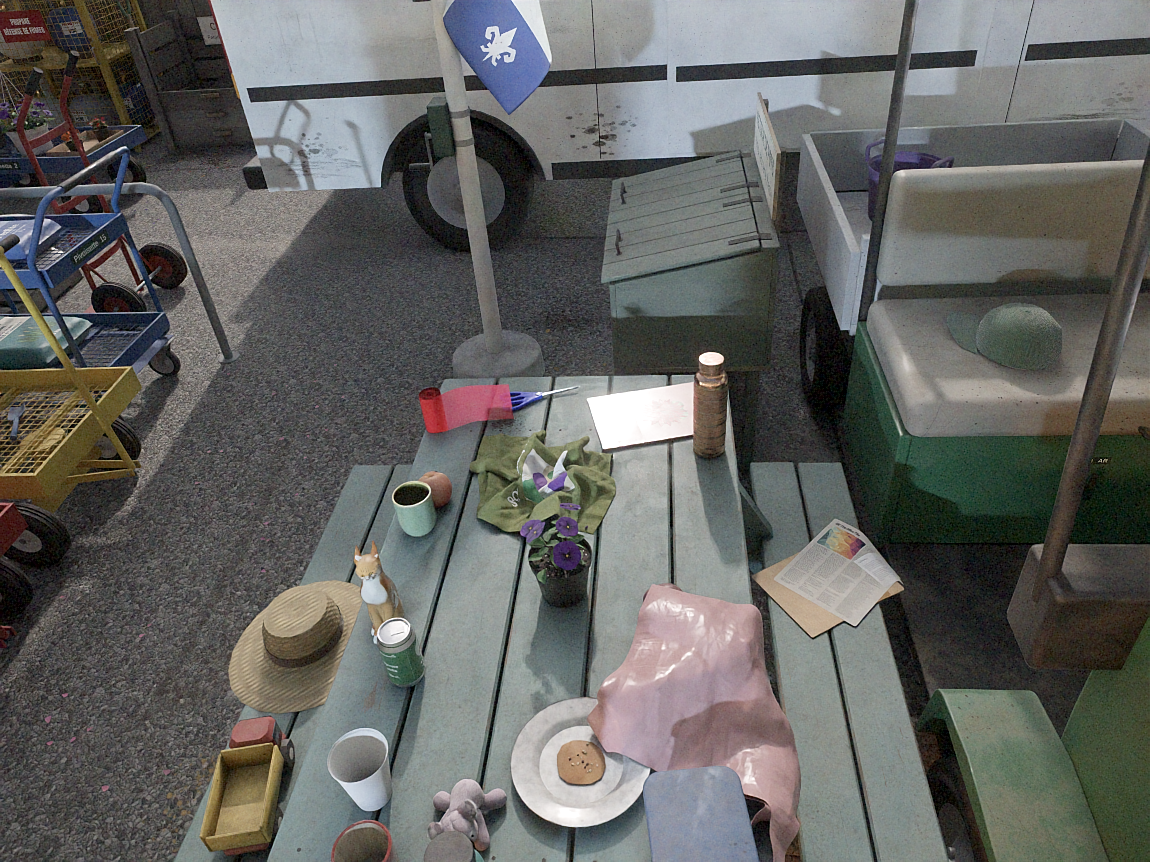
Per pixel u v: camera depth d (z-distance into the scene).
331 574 2.092
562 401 2.100
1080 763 1.446
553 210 4.974
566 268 4.346
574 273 4.293
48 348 3.318
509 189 4.339
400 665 1.397
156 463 3.249
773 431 3.132
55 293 4.463
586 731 1.347
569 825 1.210
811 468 2.283
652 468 1.867
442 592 1.615
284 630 1.806
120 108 6.265
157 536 2.909
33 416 3.580
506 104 2.782
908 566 2.135
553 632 1.518
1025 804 1.425
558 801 1.250
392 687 1.448
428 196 4.410
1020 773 1.464
